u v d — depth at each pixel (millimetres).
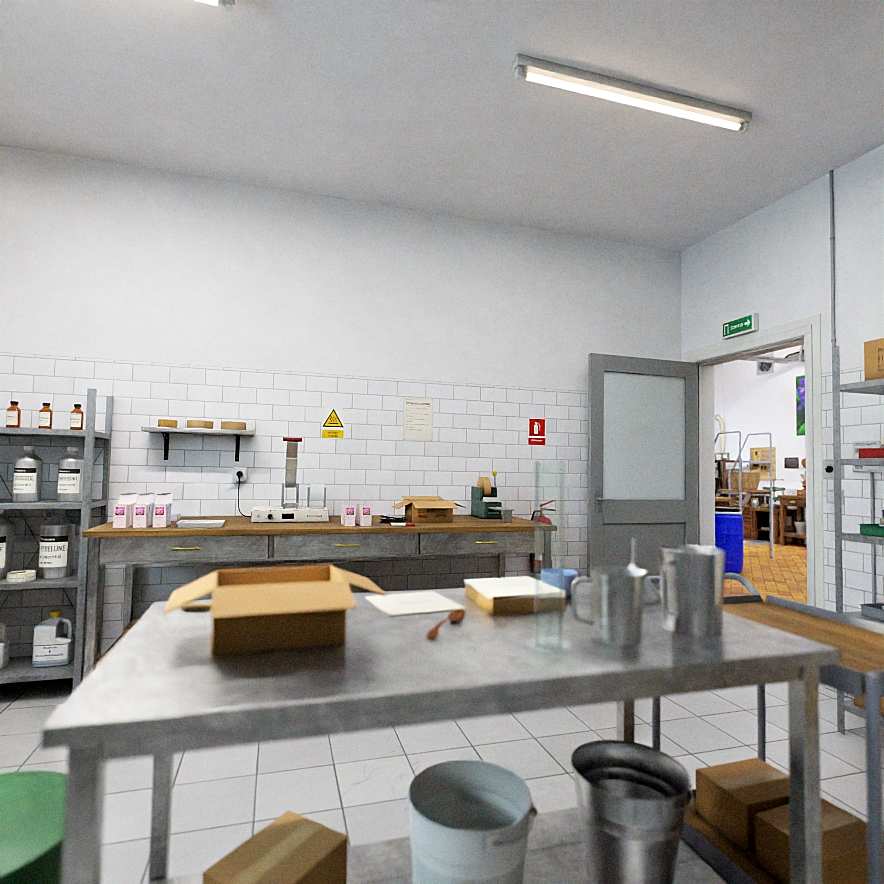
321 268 3604
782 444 10477
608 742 1505
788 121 2779
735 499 10745
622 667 991
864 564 2976
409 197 3631
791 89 2549
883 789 2142
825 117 2742
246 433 3241
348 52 2374
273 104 2725
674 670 1007
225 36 2299
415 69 2468
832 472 3112
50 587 2797
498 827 1338
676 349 4377
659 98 2562
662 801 1231
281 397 3500
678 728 2623
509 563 3899
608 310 4213
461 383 3850
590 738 2507
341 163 3241
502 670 965
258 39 2312
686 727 2635
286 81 2560
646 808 1233
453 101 2677
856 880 1348
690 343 4293
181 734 772
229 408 3409
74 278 3196
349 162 3229
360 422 3637
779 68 2419
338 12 2167
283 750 2349
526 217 3885
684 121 2795
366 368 3663
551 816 1582
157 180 3343
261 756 2297
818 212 3298
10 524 2881
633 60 2389
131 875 1618
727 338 3908
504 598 1349
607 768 1490
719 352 3989
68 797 752
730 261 3935
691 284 4304
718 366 11910
